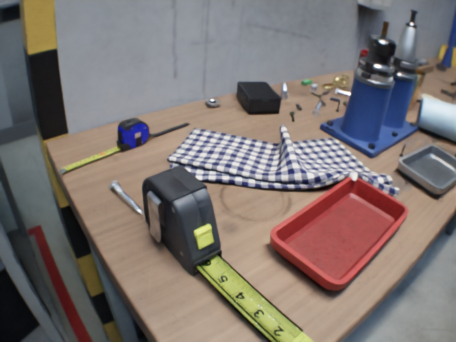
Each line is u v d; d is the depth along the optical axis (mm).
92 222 377
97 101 550
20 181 1786
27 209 1602
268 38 723
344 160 532
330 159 531
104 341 1078
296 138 583
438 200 461
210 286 321
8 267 540
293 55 800
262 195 446
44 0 405
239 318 292
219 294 313
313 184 464
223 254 357
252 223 401
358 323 303
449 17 1370
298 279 334
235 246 368
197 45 621
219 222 398
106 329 864
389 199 414
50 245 1427
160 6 533
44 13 415
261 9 669
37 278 1112
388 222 409
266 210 422
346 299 314
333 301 312
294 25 751
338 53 912
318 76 885
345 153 551
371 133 564
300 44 796
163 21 552
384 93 524
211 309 298
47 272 1296
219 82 701
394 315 1243
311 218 398
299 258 323
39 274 1130
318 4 764
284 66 800
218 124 603
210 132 574
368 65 523
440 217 427
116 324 823
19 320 858
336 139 593
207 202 320
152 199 320
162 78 611
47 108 494
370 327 1199
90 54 500
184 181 327
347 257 357
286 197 446
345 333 281
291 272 342
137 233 371
